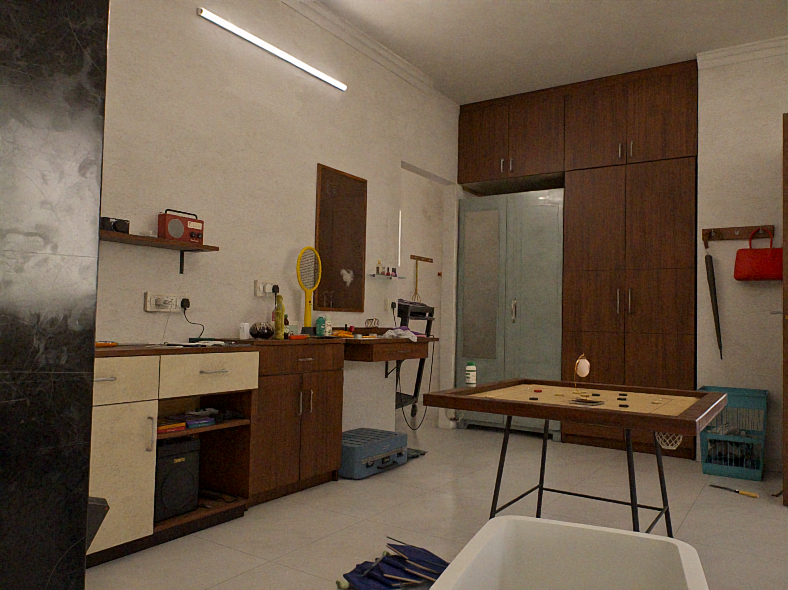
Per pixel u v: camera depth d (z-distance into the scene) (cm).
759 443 362.7
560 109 476.6
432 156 489.8
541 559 155.0
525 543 155.3
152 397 231.9
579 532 149.4
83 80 58.8
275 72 342.4
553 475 366.0
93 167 59.6
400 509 293.1
